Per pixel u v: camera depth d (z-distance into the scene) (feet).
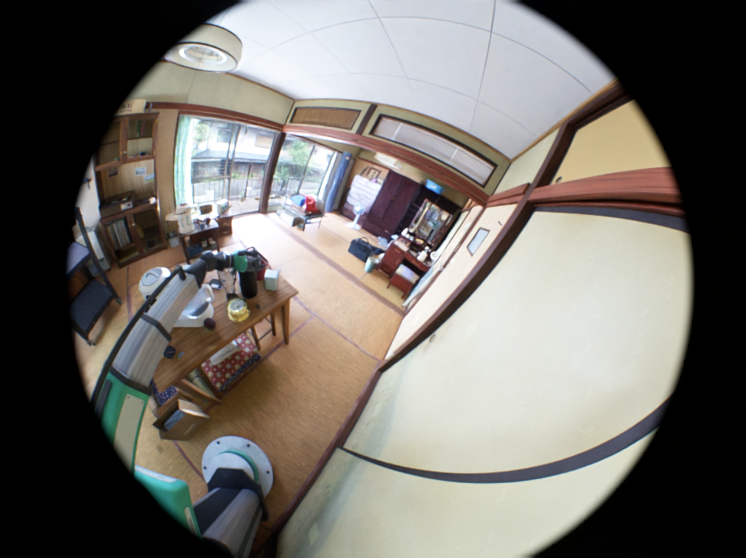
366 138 4.617
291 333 4.309
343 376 4.074
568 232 0.831
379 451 1.456
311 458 1.946
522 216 1.749
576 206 0.730
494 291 1.902
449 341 2.325
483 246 2.888
